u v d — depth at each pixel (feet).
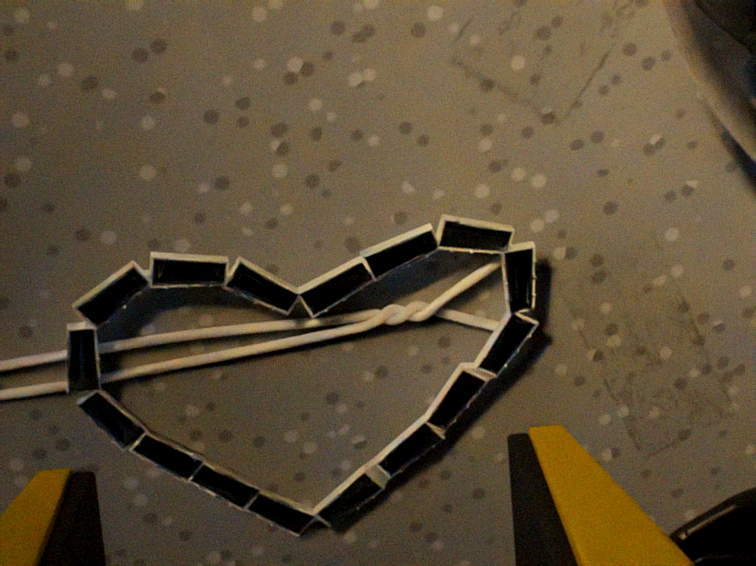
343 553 0.750
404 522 0.750
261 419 0.714
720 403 0.754
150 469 0.714
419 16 0.653
